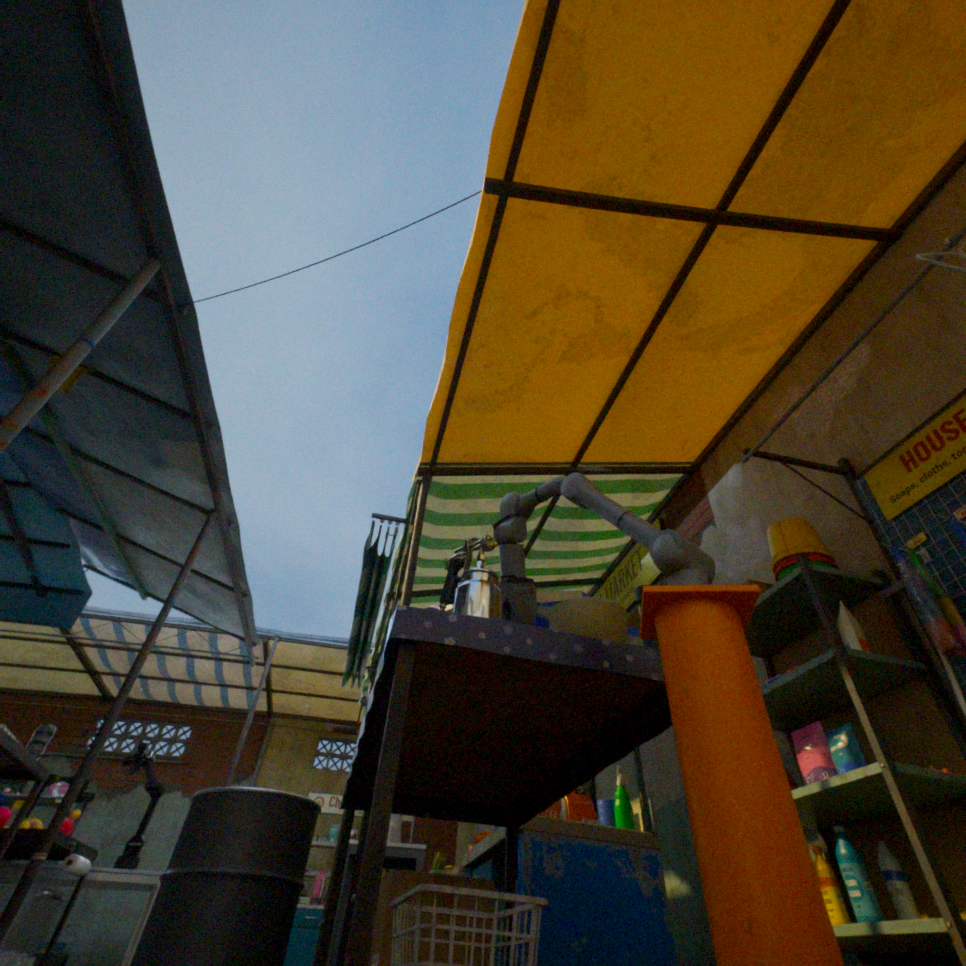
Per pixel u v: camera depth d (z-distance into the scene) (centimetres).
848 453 272.7
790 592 246.5
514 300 257.5
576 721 146.1
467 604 119.3
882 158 245.4
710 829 74.8
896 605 230.7
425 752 173.3
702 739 80.4
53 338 310.1
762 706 83.5
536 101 202.4
